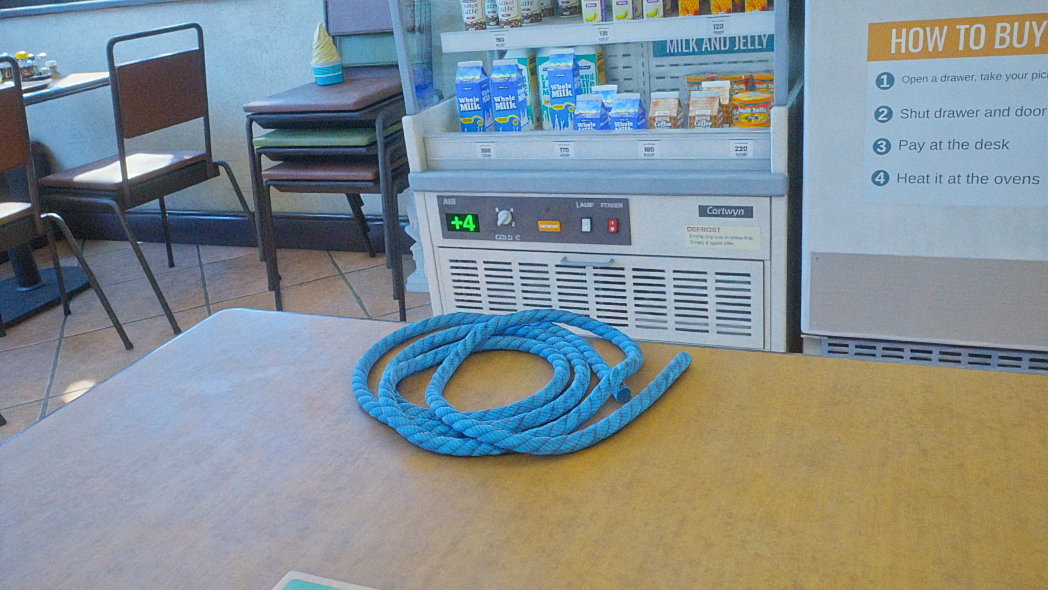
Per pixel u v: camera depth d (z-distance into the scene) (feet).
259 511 1.844
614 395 2.099
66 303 9.780
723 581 1.508
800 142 6.776
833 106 5.850
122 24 10.875
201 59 9.097
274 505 1.858
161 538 1.794
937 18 5.419
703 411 2.020
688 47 7.870
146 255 11.566
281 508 1.846
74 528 1.859
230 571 1.674
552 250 7.118
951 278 5.987
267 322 2.787
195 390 2.398
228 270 10.656
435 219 7.434
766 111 6.662
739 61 7.756
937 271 6.004
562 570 1.577
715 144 6.393
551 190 6.868
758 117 6.658
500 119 7.465
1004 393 1.955
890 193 5.926
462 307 7.710
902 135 5.756
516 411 2.057
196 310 9.542
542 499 1.778
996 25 5.313
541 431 1.946
